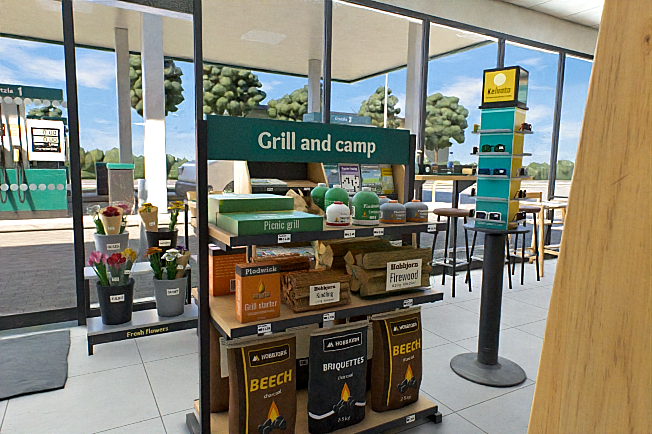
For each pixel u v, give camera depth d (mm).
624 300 348
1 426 1867
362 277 1740
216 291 1750
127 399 2092
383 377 1824
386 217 1758
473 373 2375
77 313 3004
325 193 1972
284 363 1583
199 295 1598
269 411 1551
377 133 1915
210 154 1565
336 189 1874
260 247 3500
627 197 343
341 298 1656
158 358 2534
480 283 4334
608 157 354
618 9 344
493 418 1992
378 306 1692
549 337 405
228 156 1598
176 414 1974
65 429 1852
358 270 1763
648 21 327
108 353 2589
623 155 345
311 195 1996
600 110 358
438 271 4676
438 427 1914
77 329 2950
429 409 1896
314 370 1666
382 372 1824
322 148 1788
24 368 2374
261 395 1533
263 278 1474
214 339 1790
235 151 1609
